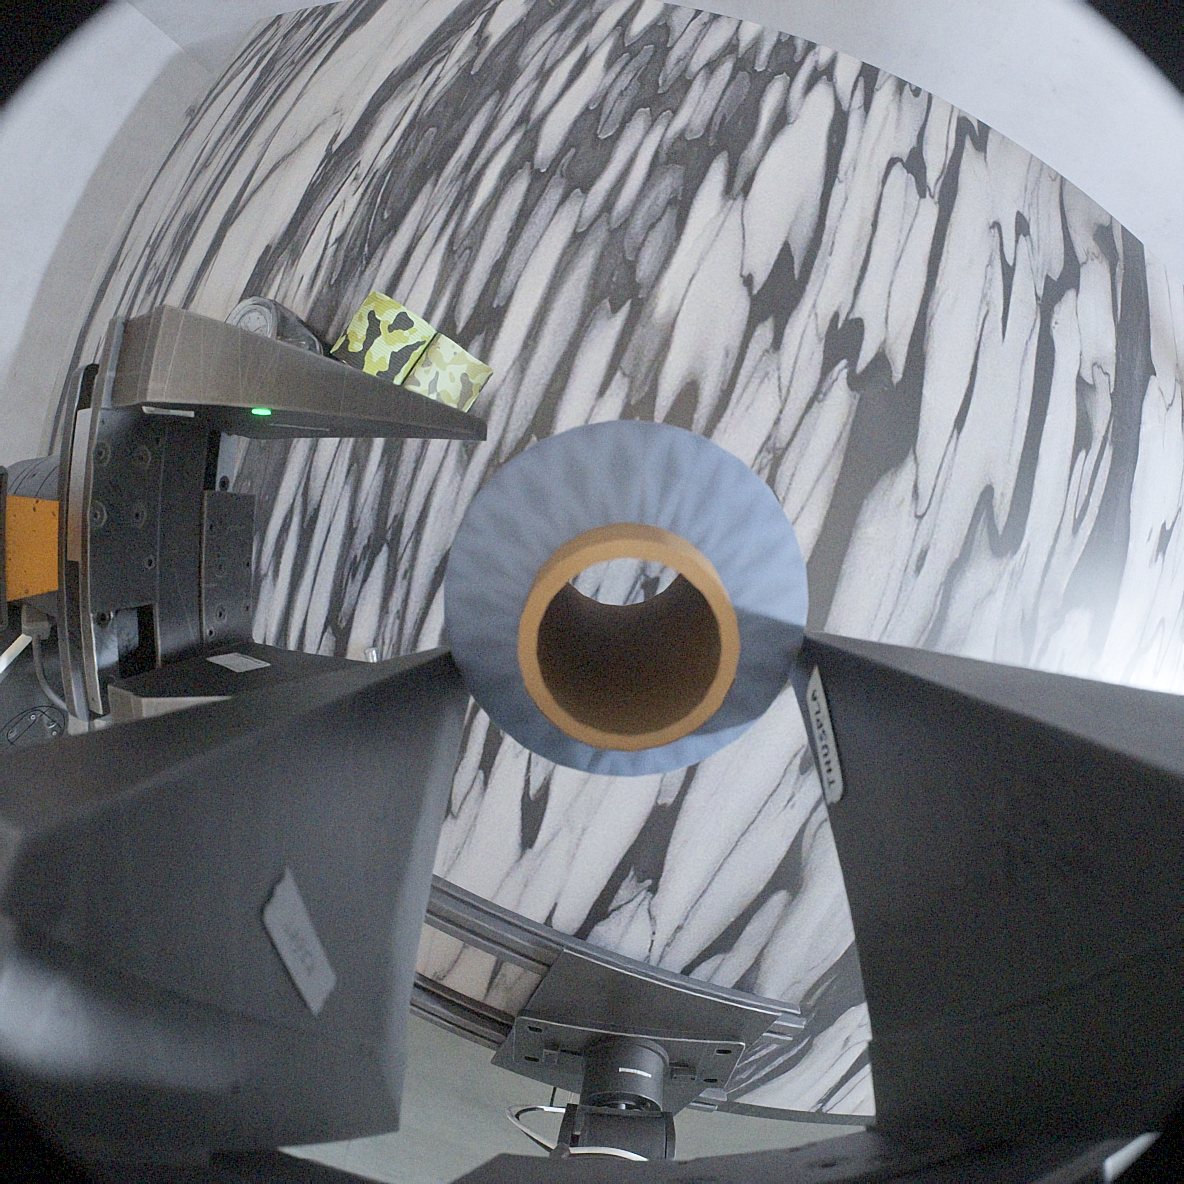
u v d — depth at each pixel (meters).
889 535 0.315
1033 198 0.262
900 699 0.058
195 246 0.350
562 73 0.298
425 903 0.074
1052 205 0.260
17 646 0.112
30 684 0.130
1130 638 0.294
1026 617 0.307
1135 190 0.277
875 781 0.063
